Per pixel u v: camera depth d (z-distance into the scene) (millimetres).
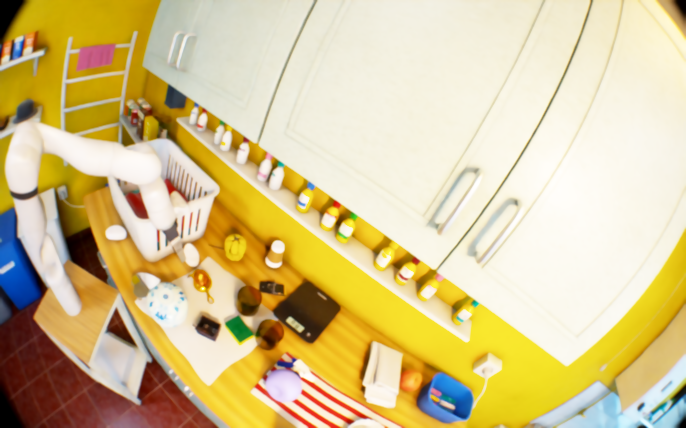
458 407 713
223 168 1018
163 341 527
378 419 619
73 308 433
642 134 164
